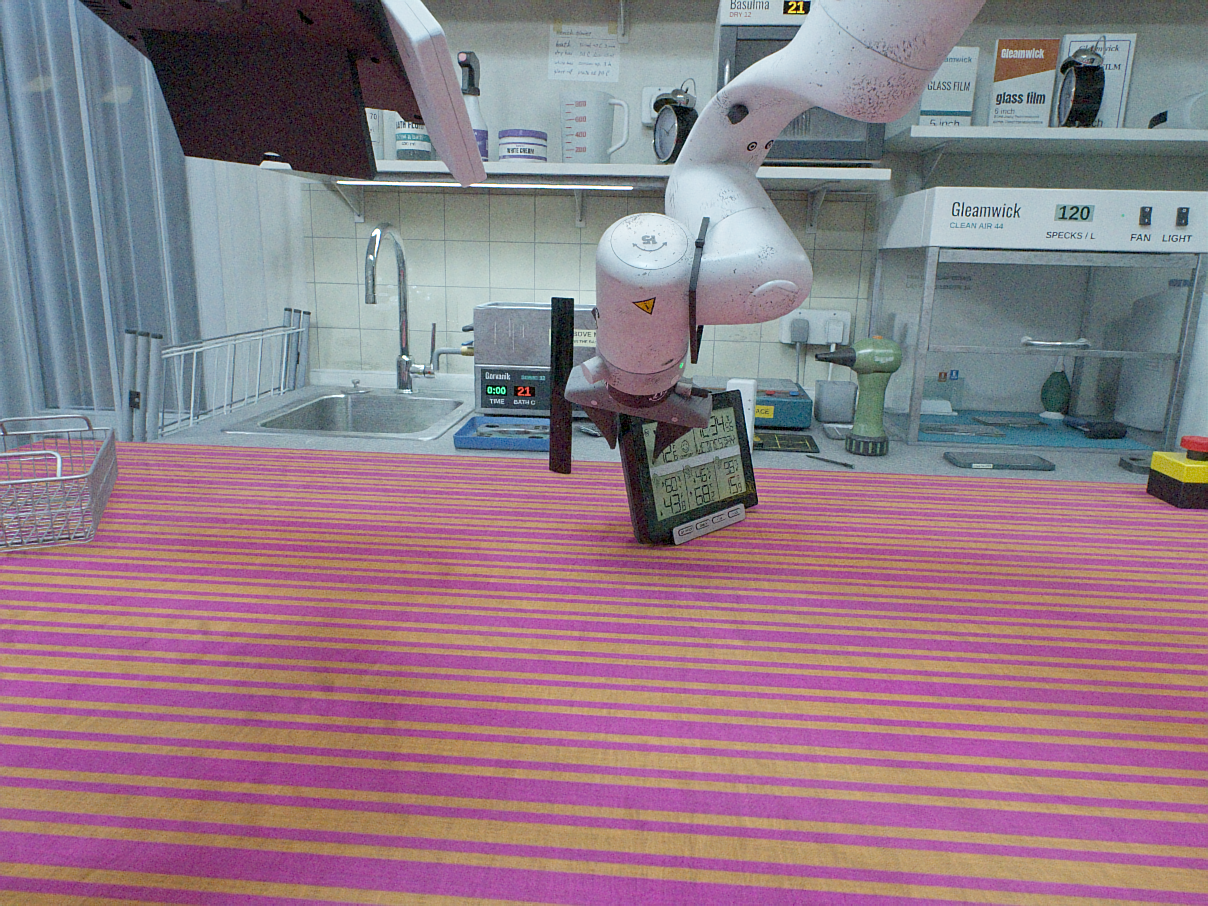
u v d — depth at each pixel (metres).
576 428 1.485
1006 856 0.394
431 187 1.774
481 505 0.918
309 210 1.807
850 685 0.549
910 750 0.478
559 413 1.043
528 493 0.969
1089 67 1.468
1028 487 1.050
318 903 0.355
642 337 0.599
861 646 0.605
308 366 1.895
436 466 1.079
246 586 0.684
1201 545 0.846
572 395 0.721
